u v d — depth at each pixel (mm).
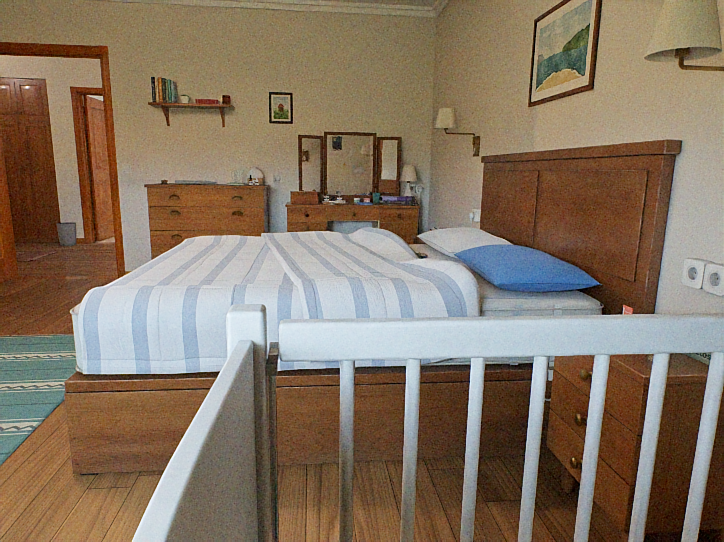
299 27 4591
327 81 4708
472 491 608
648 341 588
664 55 1369
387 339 555
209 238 3013
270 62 4625
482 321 564
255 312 528
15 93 6658
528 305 1818
